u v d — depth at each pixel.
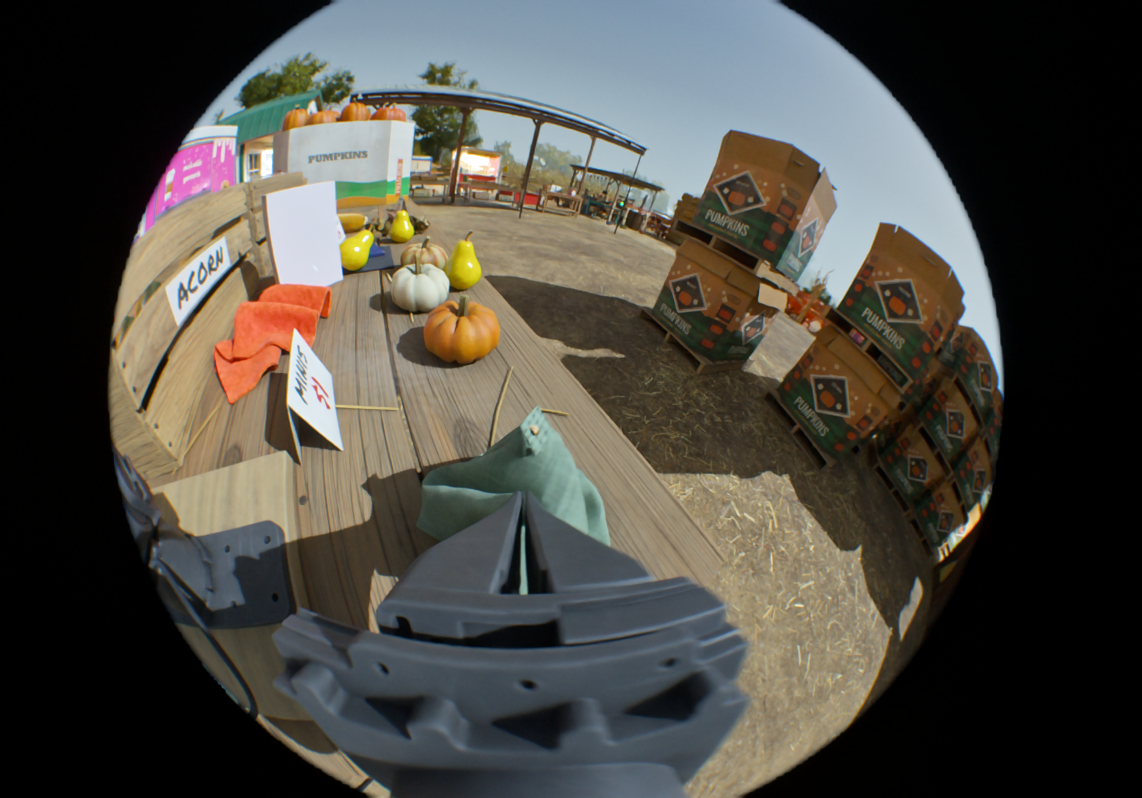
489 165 12.976
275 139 0.508
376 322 0.331
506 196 7.376
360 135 0.736
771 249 1.566
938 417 1.172
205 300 0.197
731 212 1.674
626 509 0.223
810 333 7.701
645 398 1.847
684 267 2.240
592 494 0.215
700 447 1.613
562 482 0.137
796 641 0.690
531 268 3.293
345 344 0.285
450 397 0.270
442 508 0.138
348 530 0.149
